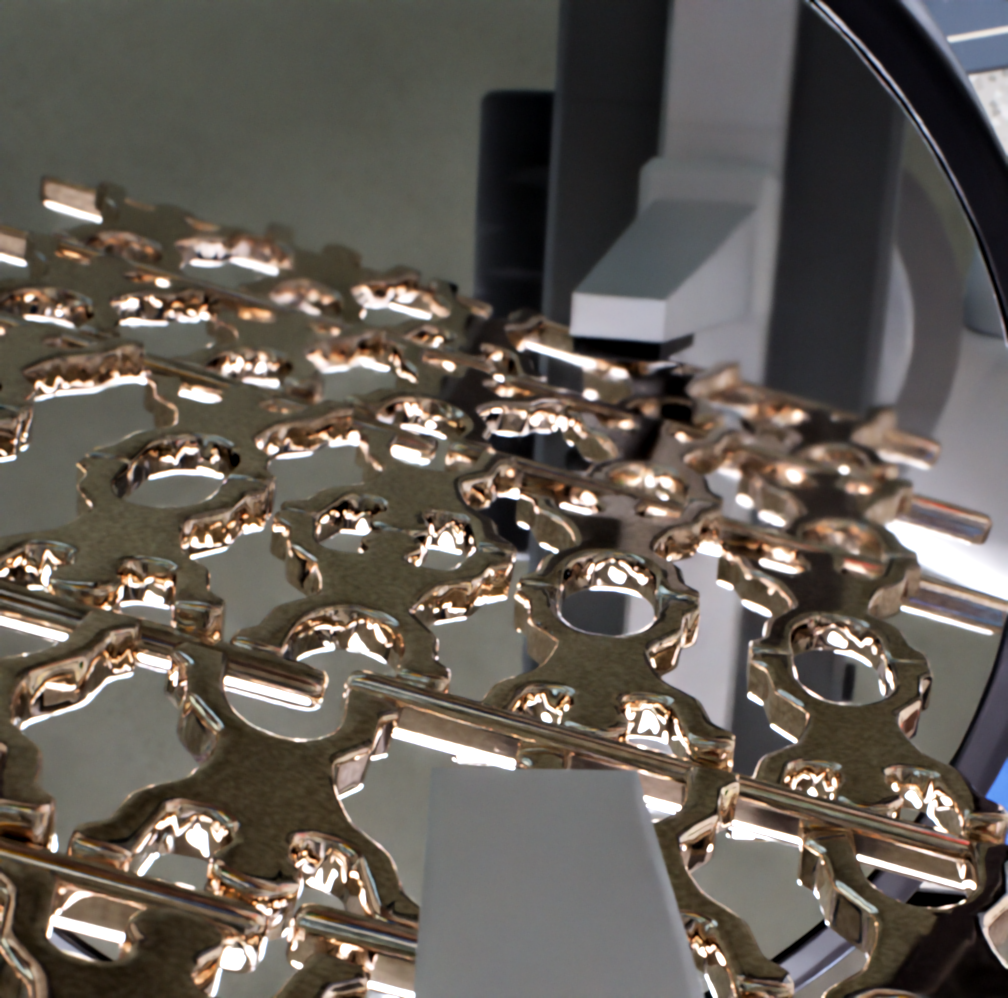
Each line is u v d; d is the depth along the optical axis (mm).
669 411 134
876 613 140
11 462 137
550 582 139
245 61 125
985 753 143
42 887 84
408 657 117
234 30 124
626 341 132
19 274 131
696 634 139
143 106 126
